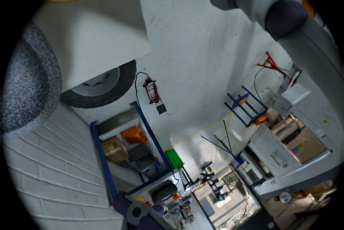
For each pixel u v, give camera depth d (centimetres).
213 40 160.3
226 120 366.5
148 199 143.6
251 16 38.7
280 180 669.8
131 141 177.5
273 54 248.8
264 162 731.5
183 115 244.6
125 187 173.3
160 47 135.3
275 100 254.6
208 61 181.0
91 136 151.7
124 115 175.8
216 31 153.0
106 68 30.3
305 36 27.7
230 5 43.2
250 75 261.3
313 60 26.0
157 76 158.4
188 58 161.7
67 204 68.8
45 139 77.6
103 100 122.4
